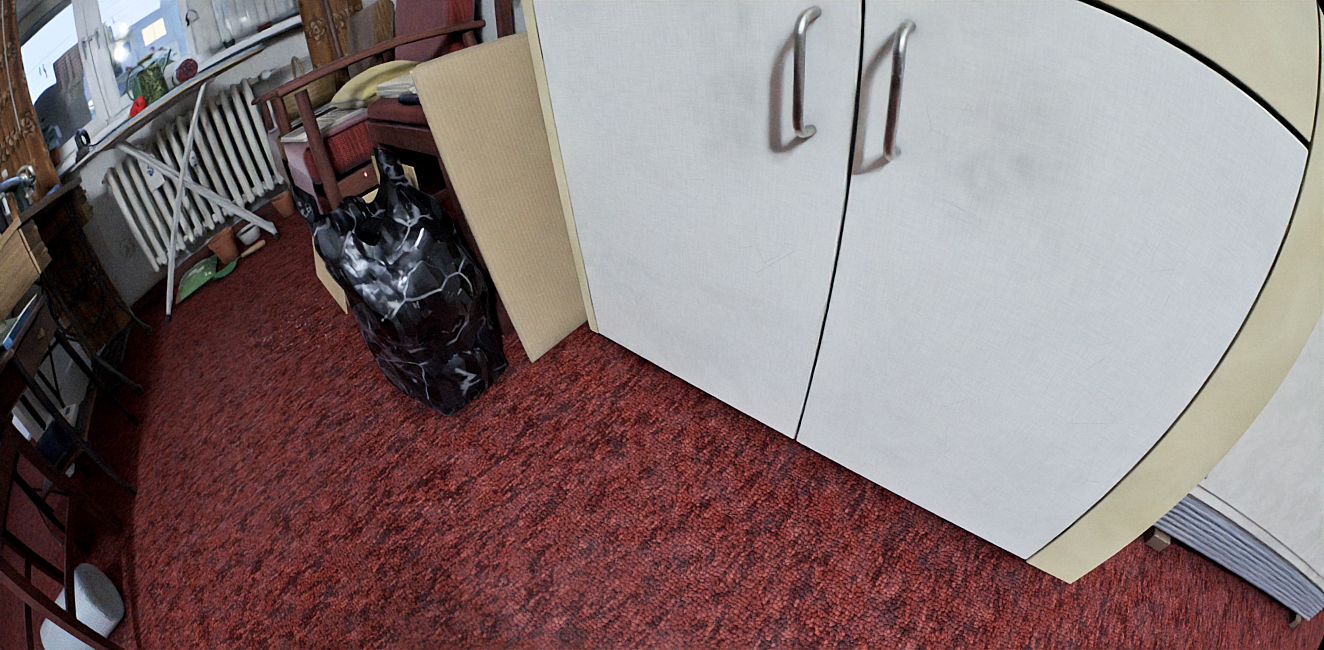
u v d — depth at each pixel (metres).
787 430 0.574
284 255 1.376
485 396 0.786
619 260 0.609
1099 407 0.252
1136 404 0.221
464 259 0.674
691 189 0.453
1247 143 0.074
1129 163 0.163
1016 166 0.229
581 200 0.588
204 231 1.434
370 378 0.846
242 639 0.420
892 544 0.511
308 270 1.247
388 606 0.501
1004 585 0.422
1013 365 0.305
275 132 1.268
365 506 0.625
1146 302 0.190
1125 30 0.119
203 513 0.591
